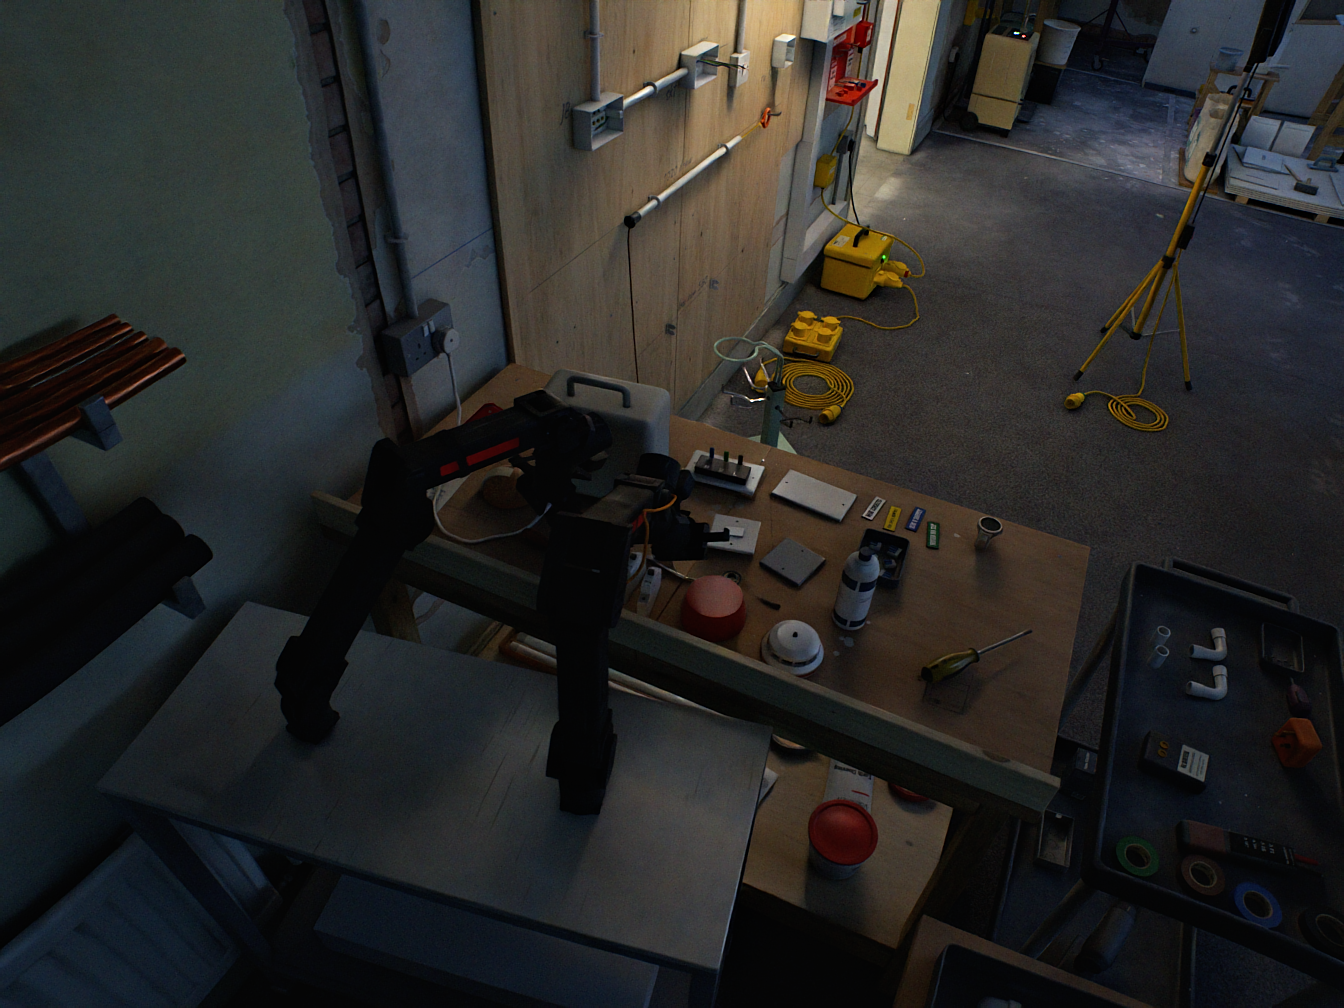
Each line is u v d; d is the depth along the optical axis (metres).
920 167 5.420
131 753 1.165
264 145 1.190
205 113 1.089
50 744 1.179
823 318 3.719
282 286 1.311
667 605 1.439
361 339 1.515
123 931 1.341
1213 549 2.976
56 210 0.968
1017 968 0.996
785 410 3.409
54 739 1.182
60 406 0.881
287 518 1.487
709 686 1.343
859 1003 1.824
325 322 1.421
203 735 1.196
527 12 1.596
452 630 2.148
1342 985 1.191
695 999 1.114
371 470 1.112
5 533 1.030
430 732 1.233
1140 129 6.399
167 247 1.104
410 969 1.567
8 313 0.958
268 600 1.507
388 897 1.609
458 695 1.282
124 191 1.027
